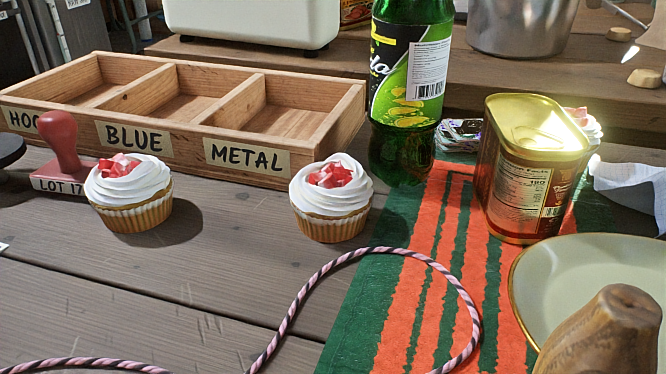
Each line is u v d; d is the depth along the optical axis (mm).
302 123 543
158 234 390
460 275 343
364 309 316
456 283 330
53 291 337
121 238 386
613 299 107
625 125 555
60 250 374
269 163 429
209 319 314
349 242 380
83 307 324
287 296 331
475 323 300
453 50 698
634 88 569
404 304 320
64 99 594
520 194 346
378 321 308
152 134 457
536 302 308
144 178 377
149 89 559
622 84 580
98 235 389
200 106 585
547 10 614
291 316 311
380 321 308
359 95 523
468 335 298
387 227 390
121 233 391
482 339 295
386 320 308
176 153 460
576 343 113
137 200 374
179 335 304
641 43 715
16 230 395
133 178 373
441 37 359
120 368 283
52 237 387
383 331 301
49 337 303
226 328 308
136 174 374
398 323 306
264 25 658
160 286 340
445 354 286
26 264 361
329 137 443
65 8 1995
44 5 1901
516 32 633
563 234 348
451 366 275
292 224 400
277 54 687
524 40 636
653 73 568
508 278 311
